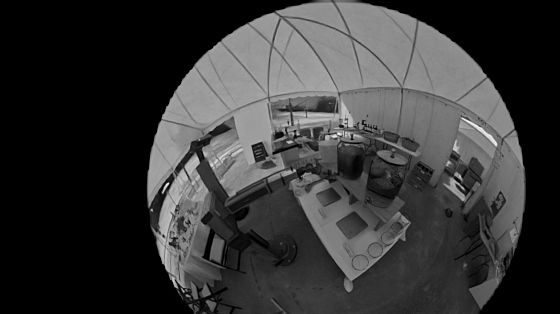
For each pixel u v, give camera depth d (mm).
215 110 798
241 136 2373
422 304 355
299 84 2077
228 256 812
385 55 524
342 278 912
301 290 764
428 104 1179
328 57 967
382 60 712
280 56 554
